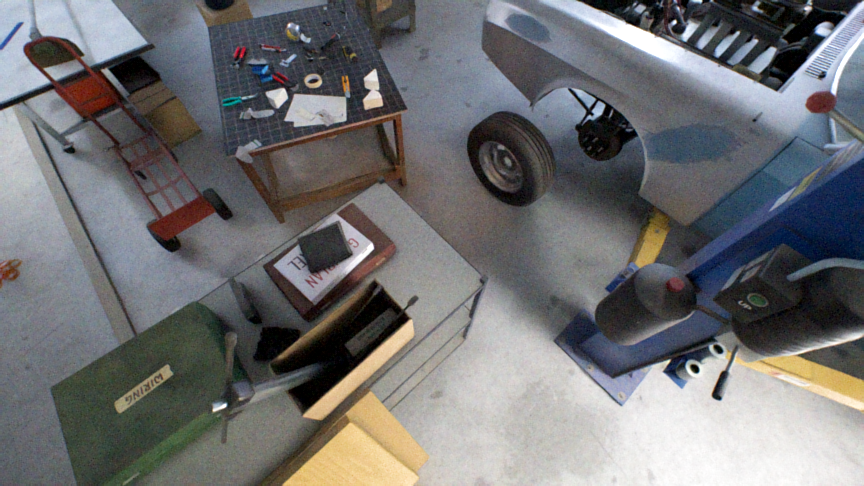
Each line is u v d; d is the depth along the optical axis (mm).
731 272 1145
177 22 3903
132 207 2743
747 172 1600
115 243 2592
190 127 3032
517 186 2587
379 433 1396
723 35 2040
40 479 1907
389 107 2157
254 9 4039
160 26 3865
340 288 1305
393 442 1530
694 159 1737
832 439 2039
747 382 2182
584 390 2150
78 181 2856
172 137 2977
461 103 3338
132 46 2463
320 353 1260
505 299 2420
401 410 2086
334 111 2132
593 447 2007
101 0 2729
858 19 1865
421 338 1293
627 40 1788
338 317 1176
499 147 3080
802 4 1799
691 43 2141
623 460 1979
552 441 2019
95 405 1051
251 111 2099
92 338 2265
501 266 2538
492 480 1927
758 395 2147
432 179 2905
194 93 3363
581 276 2508
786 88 1614
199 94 3357
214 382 1086
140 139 2758
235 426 1151
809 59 1707
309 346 1168
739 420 2081
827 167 916
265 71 2237
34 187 2823
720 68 1672
